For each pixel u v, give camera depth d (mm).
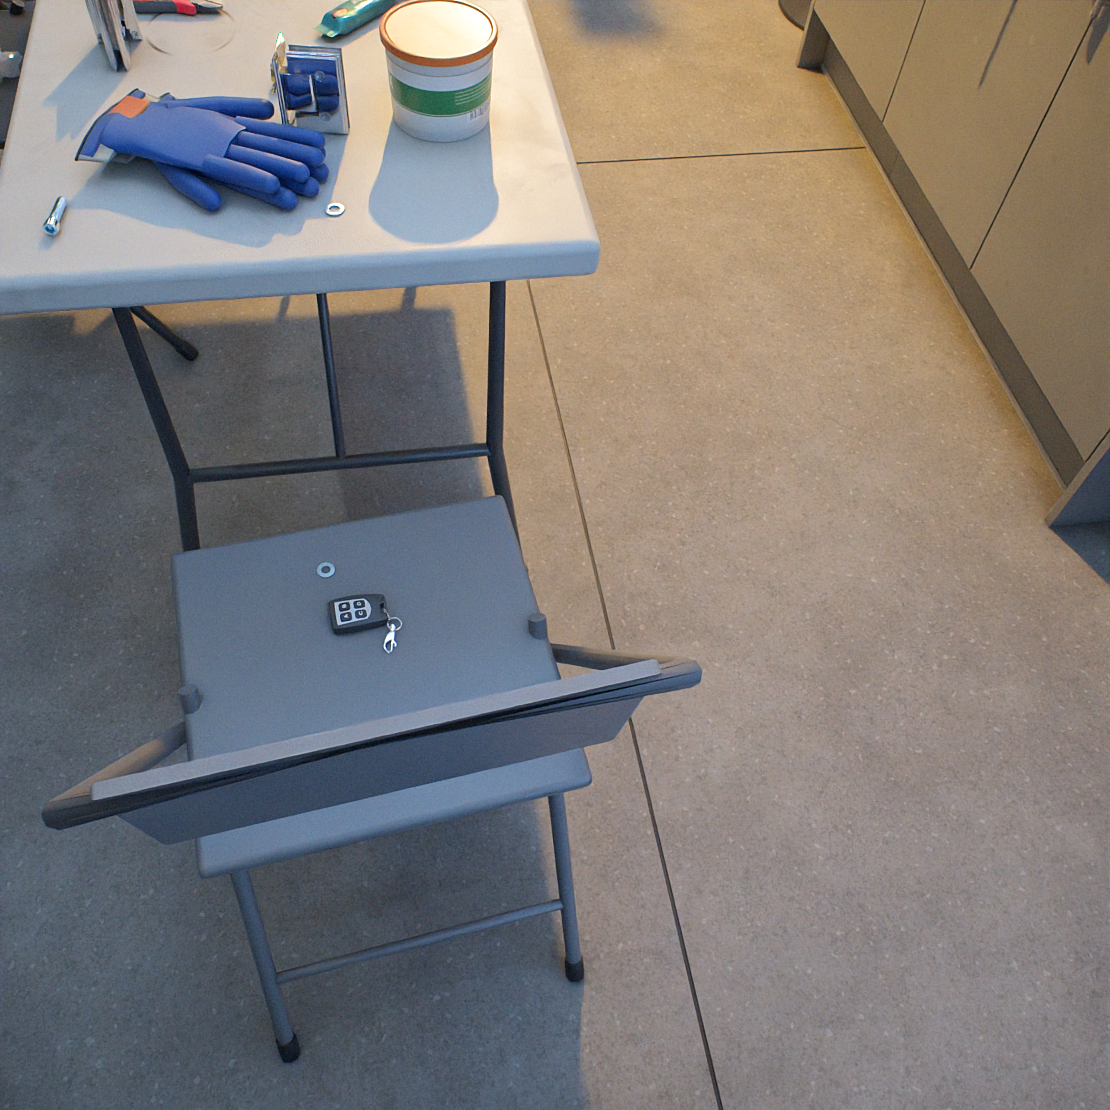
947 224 2033
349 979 1329
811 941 1387
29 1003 1294
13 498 1738
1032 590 1738
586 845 1447
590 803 1482
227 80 1178
